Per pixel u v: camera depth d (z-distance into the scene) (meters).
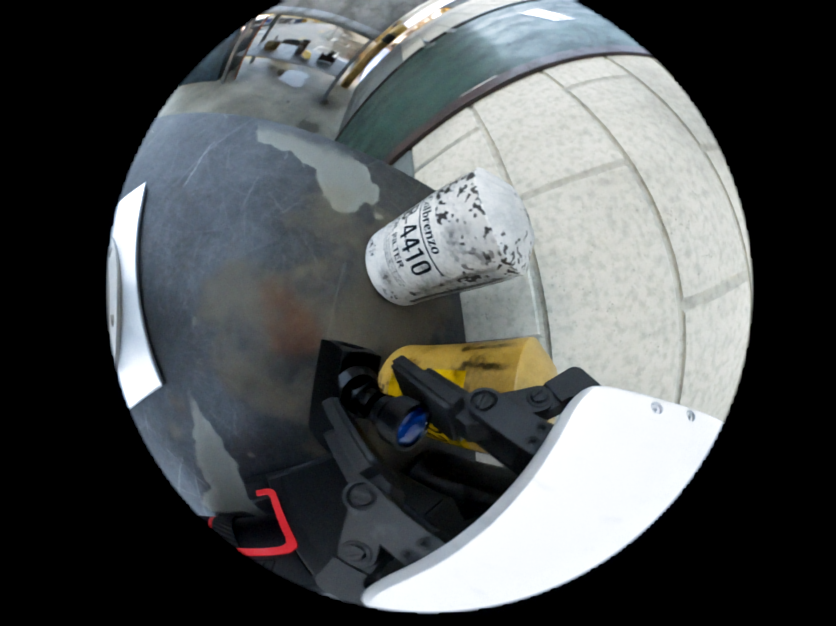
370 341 0.187
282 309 0.132
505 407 0.056
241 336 0.102
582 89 0.149
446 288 0.169
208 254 0.087
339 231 0.185
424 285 0.170
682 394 0.068
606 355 0.167
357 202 0.208
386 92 0.673
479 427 0.059
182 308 0.064
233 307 0.101
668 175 0.089
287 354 0.127
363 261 0.201
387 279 0.185
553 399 0.057
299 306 0.144
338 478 0.088
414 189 0.292
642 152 0.113
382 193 0.240
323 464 0.103
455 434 0.069
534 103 0.223
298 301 0.144
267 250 0.129
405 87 0.545
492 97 0.284
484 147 0.301
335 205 0.186
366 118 0.769
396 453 0.169
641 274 0.142
